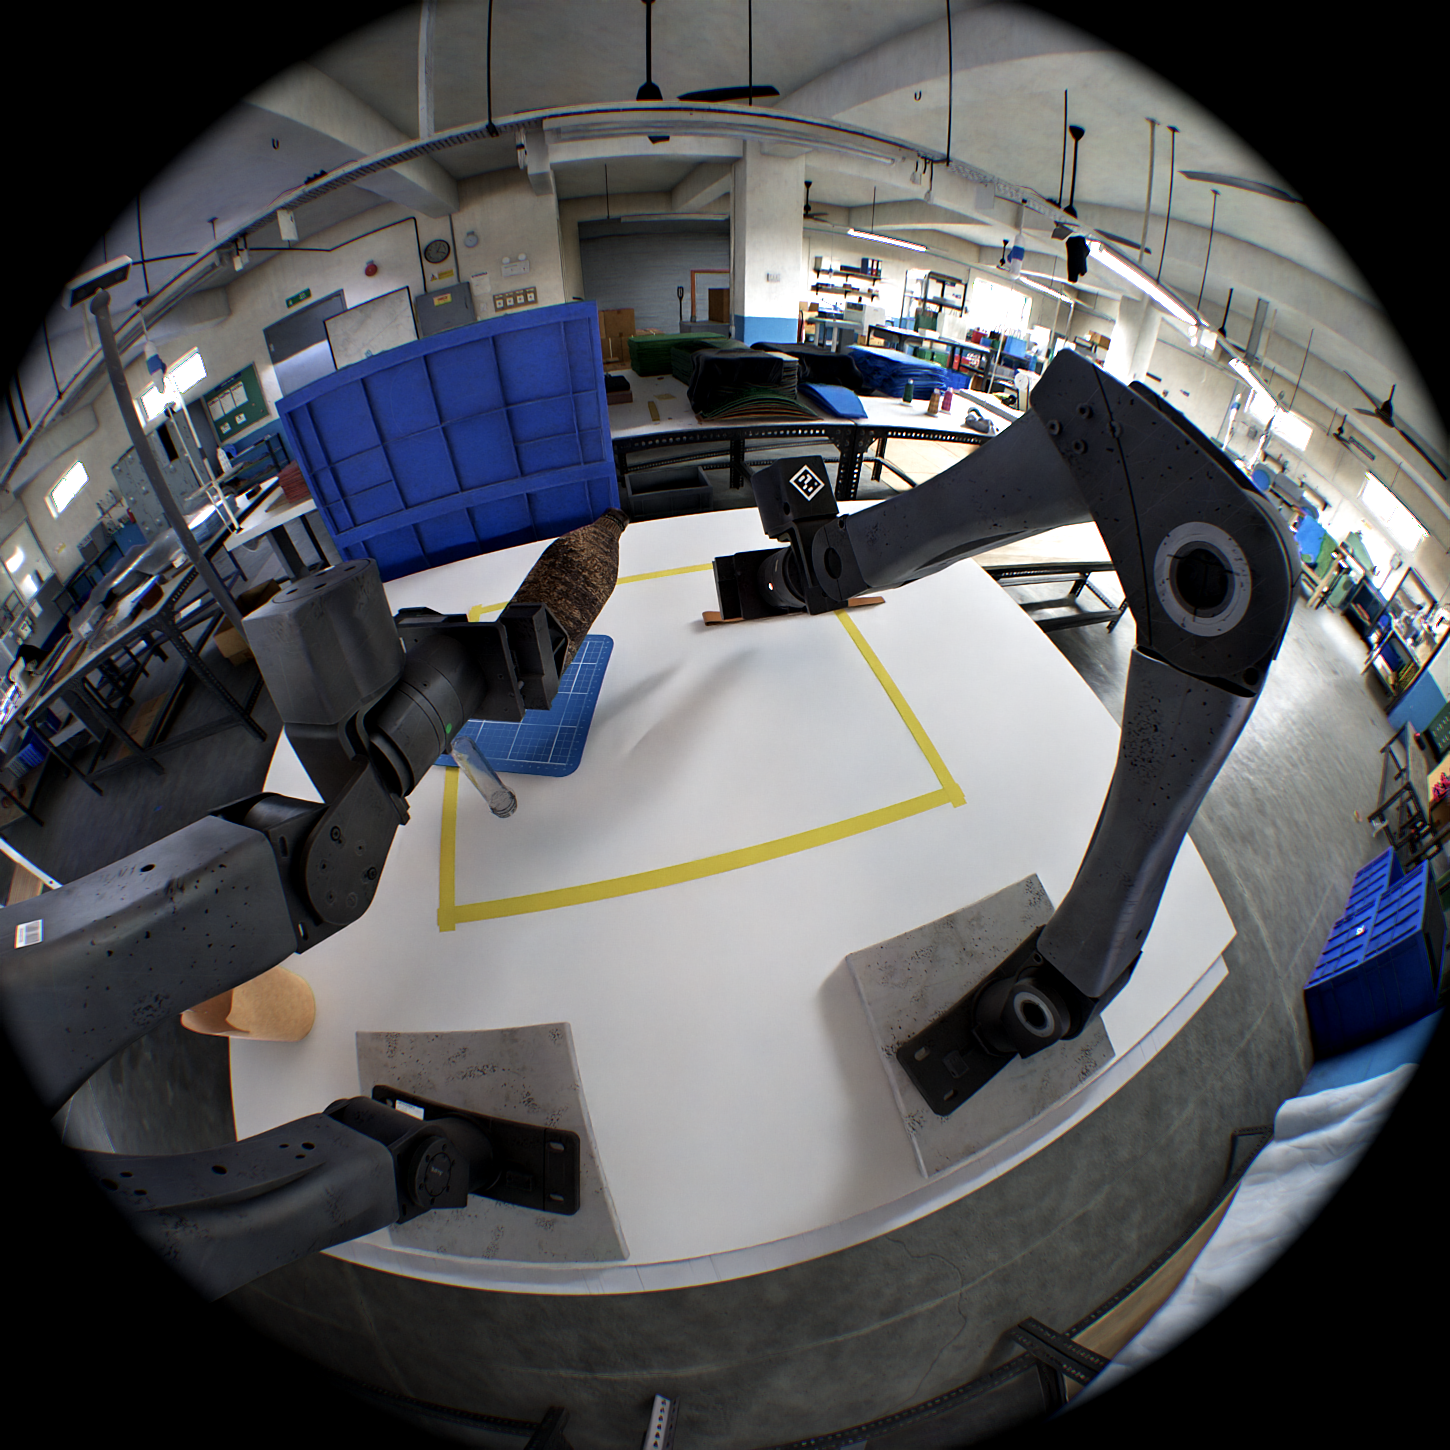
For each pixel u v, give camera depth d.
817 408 1.317
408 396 0.570
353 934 0.349
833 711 0.529
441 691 0.242
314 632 0.148
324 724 0.168
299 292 2.334
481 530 0.821
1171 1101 0.584
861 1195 0.225
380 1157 0.121
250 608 1.846
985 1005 0.285
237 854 0.102
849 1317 0.400
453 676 0.254
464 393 0.606
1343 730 1.364
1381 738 1.271
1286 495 2.654
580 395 0.678
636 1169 0.245
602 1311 0.420
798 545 0.381
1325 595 2.361
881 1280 0.466
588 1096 0.284
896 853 0.419
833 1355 0.316
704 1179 0.241
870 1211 0.215
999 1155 0.230
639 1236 0.205
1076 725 0.513
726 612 0.504
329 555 2.356
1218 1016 0.695
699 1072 0.301
